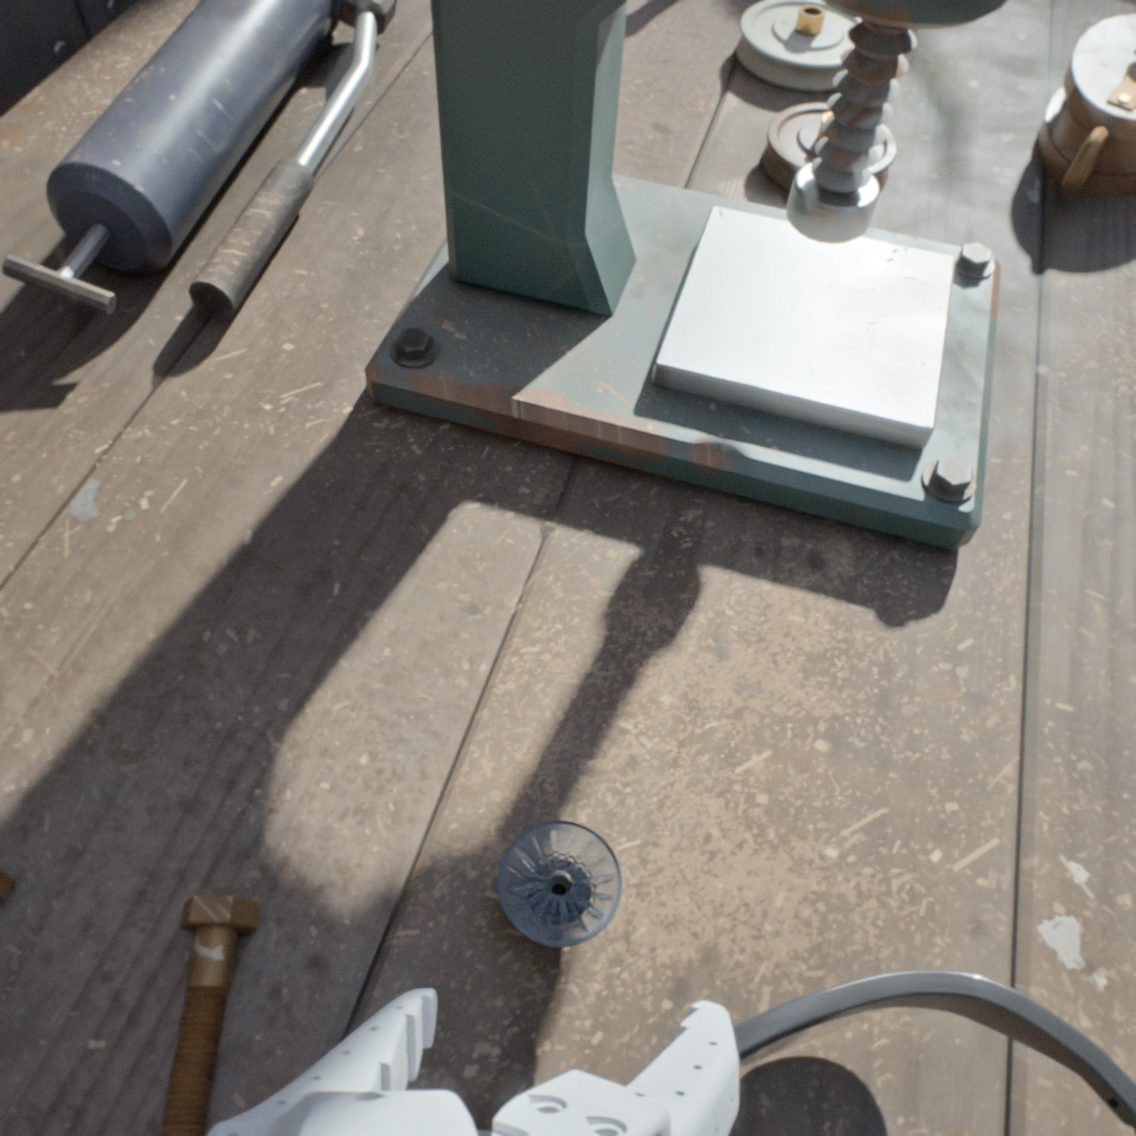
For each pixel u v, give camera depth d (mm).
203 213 483
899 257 426
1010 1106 272
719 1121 175
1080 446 412
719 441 376
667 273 433
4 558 362
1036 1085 272
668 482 394
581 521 381
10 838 303
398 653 345
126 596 355
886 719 336
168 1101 254
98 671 337
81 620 349
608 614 357
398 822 310
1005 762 328
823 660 349
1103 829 315
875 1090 270
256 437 400
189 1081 255
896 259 425
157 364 422
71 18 604
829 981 286
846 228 358
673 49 589
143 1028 274
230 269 427
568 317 414
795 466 370
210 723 327
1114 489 398
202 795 313
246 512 377
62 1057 269
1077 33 614
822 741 330
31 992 278
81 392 411
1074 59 510
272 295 451
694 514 385
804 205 357
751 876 303
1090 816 318
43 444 394
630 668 344
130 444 395
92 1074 267
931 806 318
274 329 437
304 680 338
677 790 319
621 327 412
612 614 357
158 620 350
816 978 287
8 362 420
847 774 324
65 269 409
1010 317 458
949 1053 276
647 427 379
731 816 314
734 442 376
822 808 317
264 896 295
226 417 407
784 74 563
